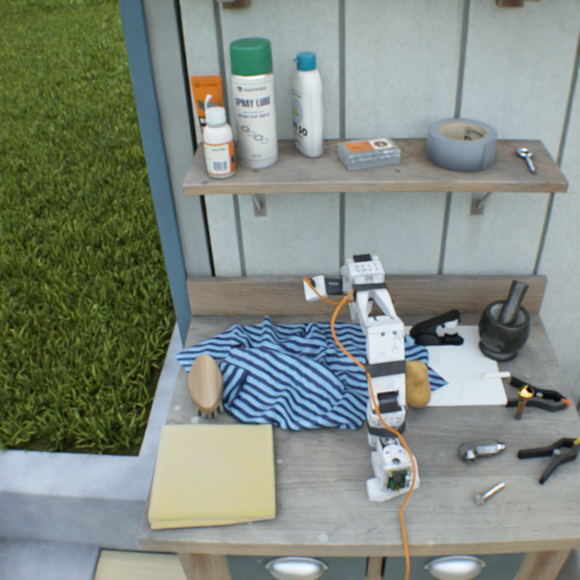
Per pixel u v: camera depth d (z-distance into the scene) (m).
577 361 1.423
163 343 2.060
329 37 0.994
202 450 1.019
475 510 0.927
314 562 0.988
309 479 0.989
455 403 1.100
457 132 1.044
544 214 1.183
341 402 1.086
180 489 0.957
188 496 0.947
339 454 1.026
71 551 1.730
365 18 0.971
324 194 1.178
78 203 2.836
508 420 1.065
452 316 1.184
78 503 1.612
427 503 0.942
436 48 0.996
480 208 1.179
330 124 1.090
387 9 0.961
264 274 1.299
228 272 1.300
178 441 1.034
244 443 1.033
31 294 2.250
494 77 1.021
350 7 0.961
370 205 1.189
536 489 0.949
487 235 1.219
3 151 3.349
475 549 0.896
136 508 1.610
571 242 1.220
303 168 1.015
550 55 0.990
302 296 1.283
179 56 1.021
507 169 0.993
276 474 0.999
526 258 1.249
